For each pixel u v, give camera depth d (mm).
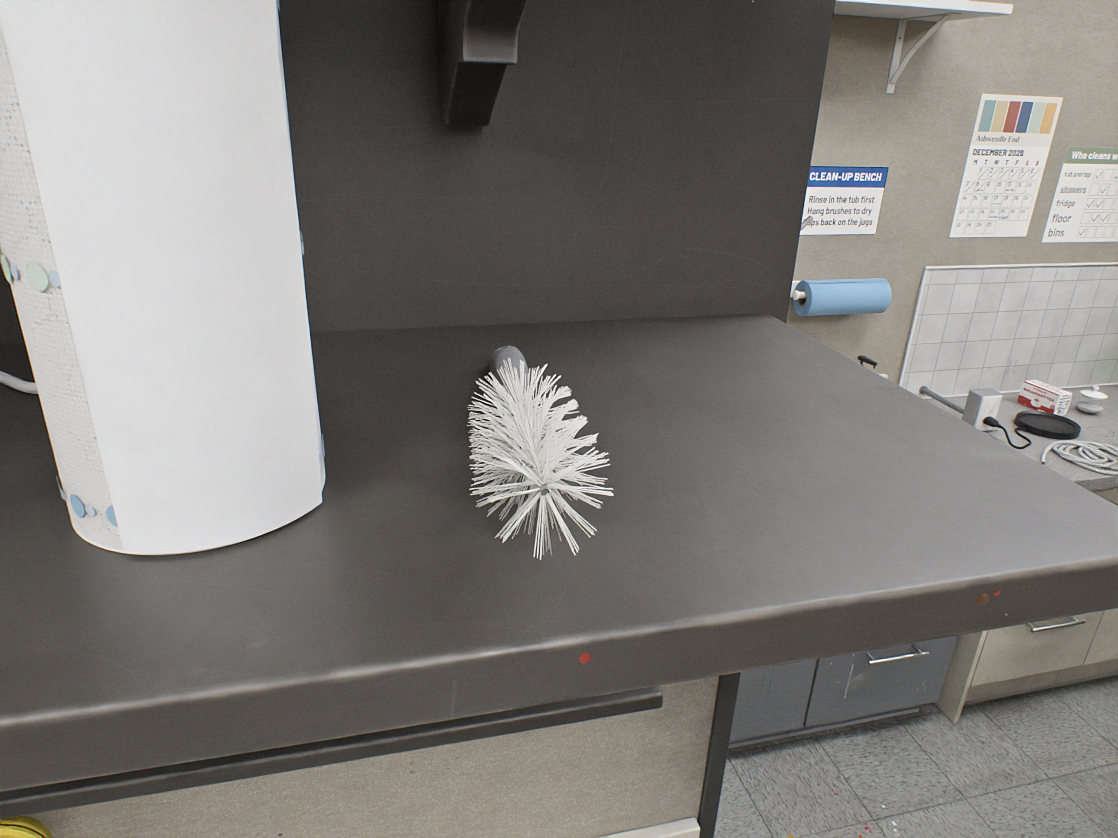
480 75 475
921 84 2151
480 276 615
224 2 251
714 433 441
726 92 606
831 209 2234
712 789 933
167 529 304
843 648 308
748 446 426
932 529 349
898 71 2090
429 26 535
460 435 427
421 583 299
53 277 264
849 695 2252
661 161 615
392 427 435
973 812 2119
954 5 1816
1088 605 338
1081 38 2218
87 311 266
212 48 253
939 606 312
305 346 317
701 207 639
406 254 594
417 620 278
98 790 554
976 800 2156
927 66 2134
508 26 425
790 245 674
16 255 268
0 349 537
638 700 655
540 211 607
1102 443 2293
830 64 2062
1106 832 2070
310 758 591
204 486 302
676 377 527
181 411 287
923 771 2246
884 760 2280
